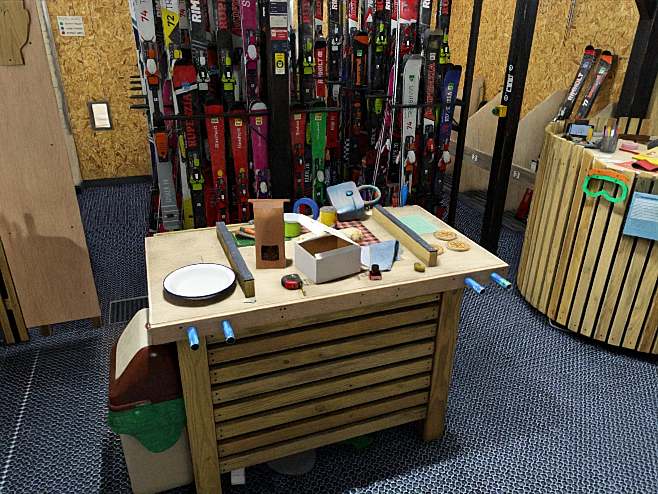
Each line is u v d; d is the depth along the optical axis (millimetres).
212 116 2723
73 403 2378
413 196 3469
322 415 1952
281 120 2826
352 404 1959
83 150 5185
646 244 2476
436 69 3110
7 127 2364
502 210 3654
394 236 2117
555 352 2795
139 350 1701
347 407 1988
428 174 3340
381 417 2061
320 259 1709
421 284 1788
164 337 1517
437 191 3465
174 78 2615
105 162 5304
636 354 2784
